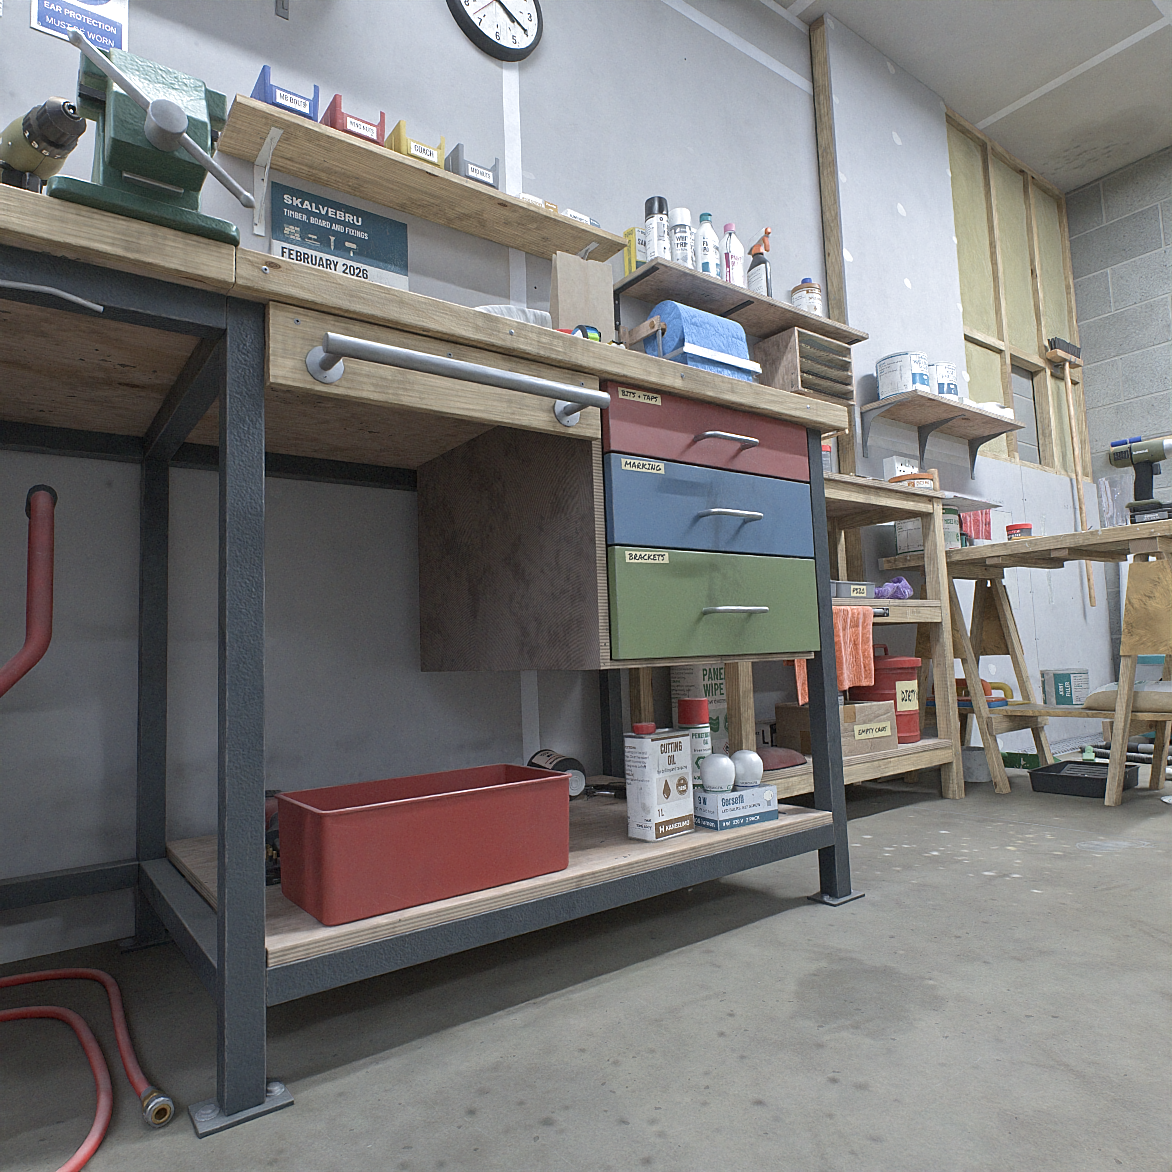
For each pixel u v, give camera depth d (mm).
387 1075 858
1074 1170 663
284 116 1467
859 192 2804
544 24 2096
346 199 1709
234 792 810
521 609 1293
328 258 1666
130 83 684
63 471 1349
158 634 1341
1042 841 1740
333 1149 730
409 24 1846
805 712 2074
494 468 1375
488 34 1949
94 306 751
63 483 1347
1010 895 1381
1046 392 3645
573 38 2154
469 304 1872
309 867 915
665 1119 757
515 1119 767
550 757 1610
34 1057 929
